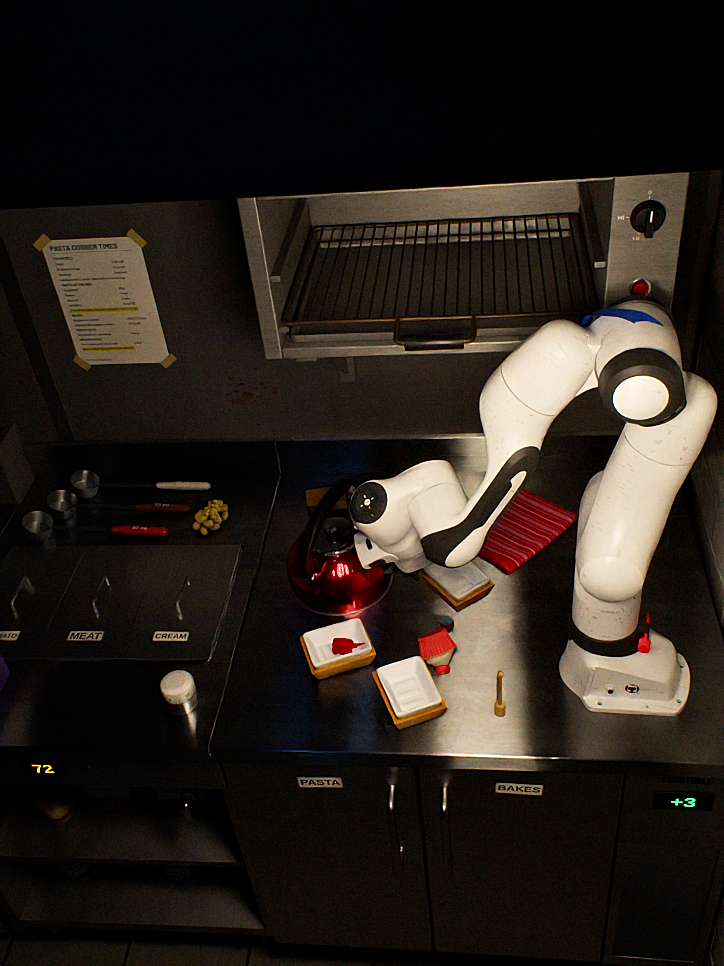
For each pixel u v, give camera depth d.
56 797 2.101
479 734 1.608
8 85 0.644
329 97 0.628
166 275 1.948
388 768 1.645
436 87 0.618
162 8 0.604
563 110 0.619
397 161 0.651
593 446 2.098
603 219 1.406
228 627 1.859
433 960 2.208
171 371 2.099
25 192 0.692
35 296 2.011
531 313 1.452
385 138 0.642
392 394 2.082
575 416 2.073
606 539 1.386
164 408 2.166
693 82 0.602
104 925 2.175
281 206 1.543
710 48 0.589
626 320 1.255
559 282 1.610
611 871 1.789
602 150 0.633
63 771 1.755
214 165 0.665
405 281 1.667
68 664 1.823
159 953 2.282
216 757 1.648
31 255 1.950
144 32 0.614
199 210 1.851
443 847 1.699
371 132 0.640
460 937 2.000
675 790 1.613
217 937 2.297
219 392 2.123
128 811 2.092
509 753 1.573
